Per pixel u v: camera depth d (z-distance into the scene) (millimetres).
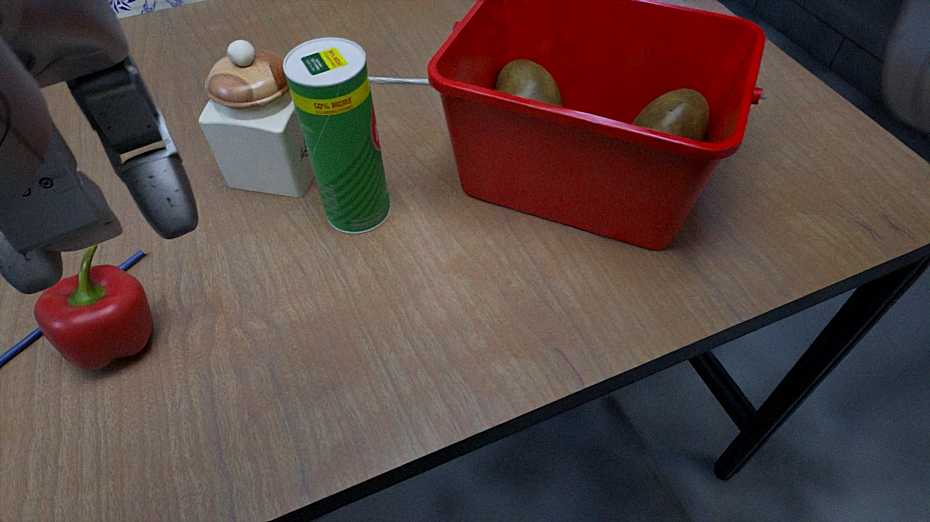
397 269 593
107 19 217
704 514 1198
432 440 487
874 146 693
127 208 646
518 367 526
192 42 837
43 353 540
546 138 532
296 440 488
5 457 482
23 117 117
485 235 618
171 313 564
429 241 614
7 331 554
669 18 597
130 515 454
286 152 604
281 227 628
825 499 1213
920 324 1459
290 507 456
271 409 505
